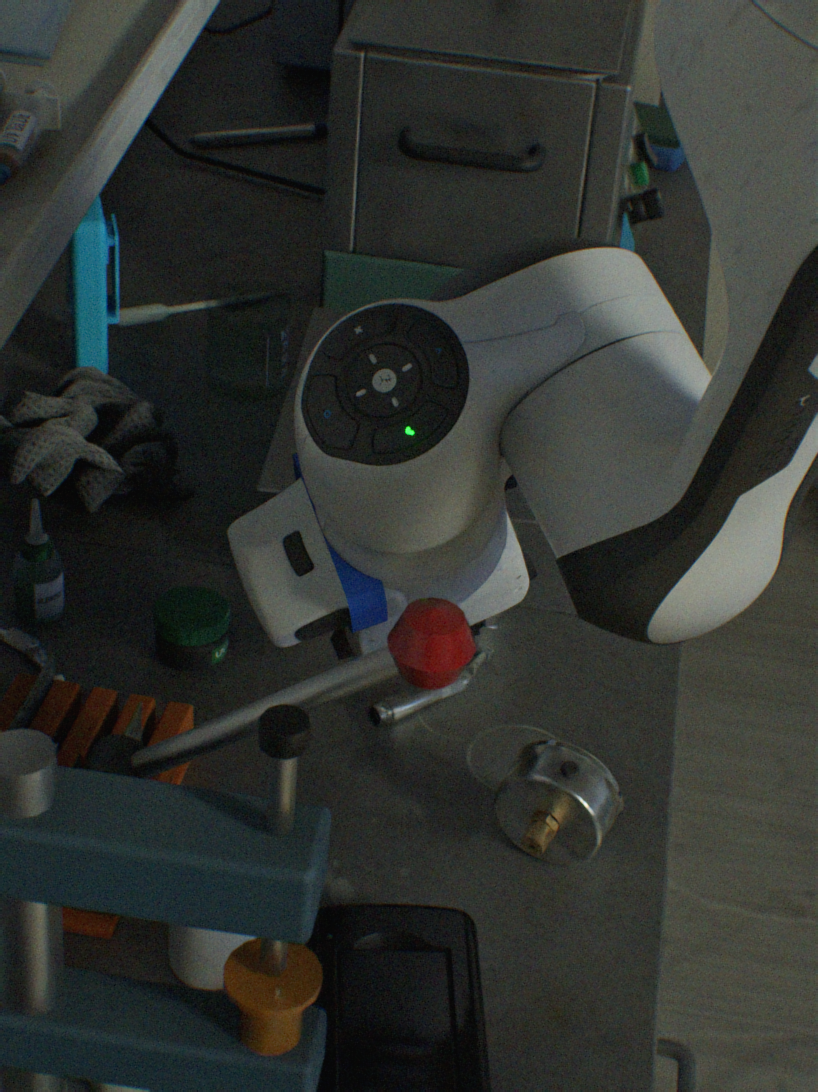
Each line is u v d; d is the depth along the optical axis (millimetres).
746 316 753
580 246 896
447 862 1141
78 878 745
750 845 2433
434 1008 1015
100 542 1362
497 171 1439
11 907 769
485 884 1130
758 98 697
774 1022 2214
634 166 1695
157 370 1544
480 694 1262
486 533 944
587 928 1108
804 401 774
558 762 1118
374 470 839
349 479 849
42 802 744
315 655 1281
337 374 846
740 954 2290
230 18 2114
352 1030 1000
